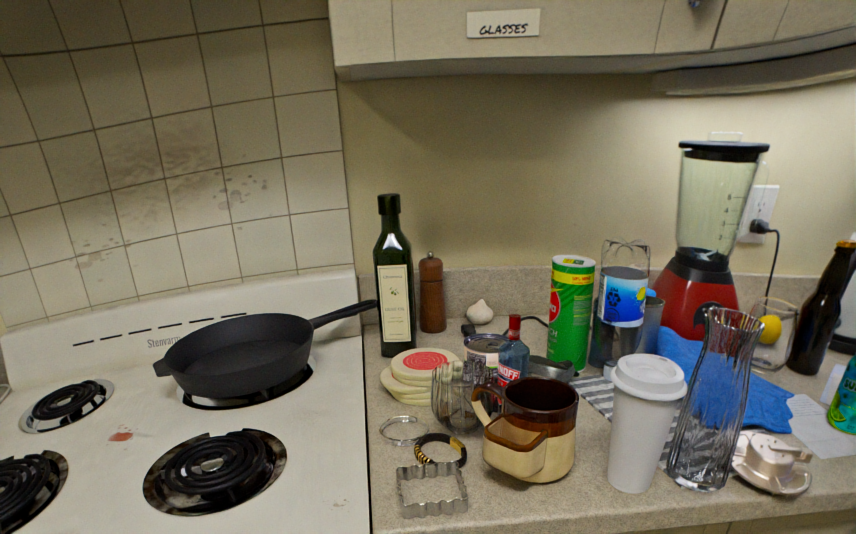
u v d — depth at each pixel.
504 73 0.767
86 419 0.882
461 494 0.640
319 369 0.927
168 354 0.892
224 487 0.671
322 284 0.982
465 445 0.722
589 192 0.916
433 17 0.505
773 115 0.818
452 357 0.817
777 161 0.865
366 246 0.982
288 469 0.710
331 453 0.730
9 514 0.672
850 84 0.799
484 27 0.511
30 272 0.937
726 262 0.834
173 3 0.689
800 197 0.906
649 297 0.822
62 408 0.895
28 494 0.707
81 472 0.754
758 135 0.837
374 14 0.501
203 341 0.969
